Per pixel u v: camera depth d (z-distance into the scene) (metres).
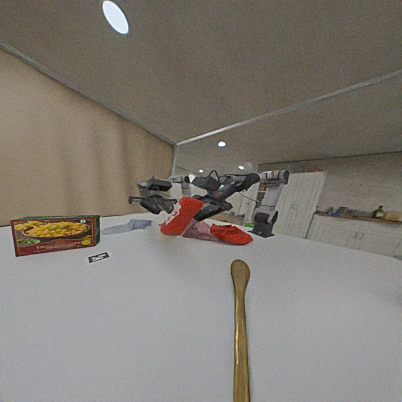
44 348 0.105
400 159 1.448
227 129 0.635
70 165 0.494
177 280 0.198
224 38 0.529
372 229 1.316
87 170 0.536
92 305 0.146
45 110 0.412
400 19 0.443
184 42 0.552
